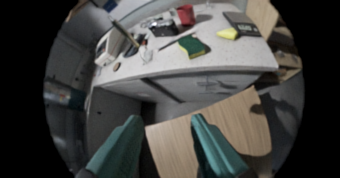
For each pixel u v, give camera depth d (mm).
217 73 330
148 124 1246
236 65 219
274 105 655
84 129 475
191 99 916
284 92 591
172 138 318
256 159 165
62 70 415
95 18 390
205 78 390
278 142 452
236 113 263
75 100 445
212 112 298
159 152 316
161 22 282
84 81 771
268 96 732
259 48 194
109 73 464
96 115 577
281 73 500
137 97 918
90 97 525
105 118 672
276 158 362
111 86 549
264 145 170
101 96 652
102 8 327
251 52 205
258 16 220
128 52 387
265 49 182
